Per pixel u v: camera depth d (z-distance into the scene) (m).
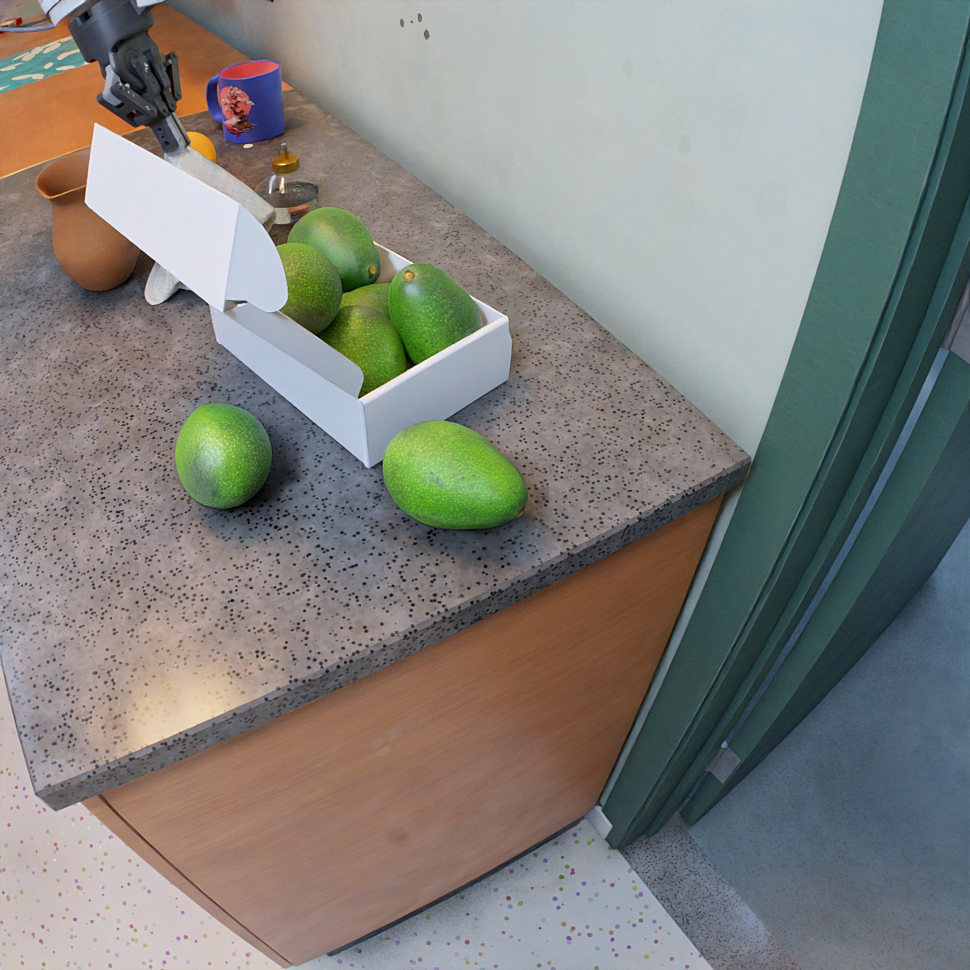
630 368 0.680
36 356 0.672
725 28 0.479
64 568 0.507
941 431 0.597
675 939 1.118
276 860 0.666
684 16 0.505
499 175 0.812
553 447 0.609
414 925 1.132
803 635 0.849
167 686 0.452
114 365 0.663
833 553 0.686
